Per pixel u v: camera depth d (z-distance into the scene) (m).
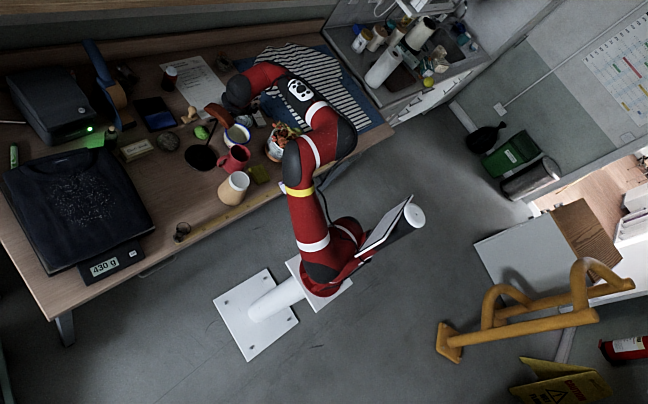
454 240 3.403
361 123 1.992
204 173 1.377
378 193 3.172
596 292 2.541
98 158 1.106
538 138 4.069
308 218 1.045
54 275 0.984
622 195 6.290
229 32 1.694
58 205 0.994
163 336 1.859
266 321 2.148
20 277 1.680
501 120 4.249
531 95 3.949
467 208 3.751
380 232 1.168
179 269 2.048
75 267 1.033
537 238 3.043
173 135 1.336
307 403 2.065
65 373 1.606
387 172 3.367
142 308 1.869
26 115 1.114
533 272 3.107
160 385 1.759
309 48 2.075
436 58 2.683
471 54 3.294
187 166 1.355
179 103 1.465
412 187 3.451
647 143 3.470
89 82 1.312
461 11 3.520
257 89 1.221
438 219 3.427
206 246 2.186
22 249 0.991
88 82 1.310
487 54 3.492
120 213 1.065
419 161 3.706
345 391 2.208
